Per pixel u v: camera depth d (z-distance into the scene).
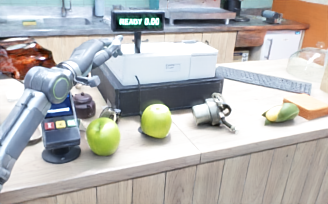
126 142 0.896
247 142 0.938
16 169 0.754
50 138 0.718
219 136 0.961
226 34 2.905
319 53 3.176
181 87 1.079
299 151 1.103
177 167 0.859
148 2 3.092
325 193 1.289
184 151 0.872
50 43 2.318
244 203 1.096
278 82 1.413
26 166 0.767
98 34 2.433
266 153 1.035
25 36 2.447
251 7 3.597
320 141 1.130
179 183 0.928
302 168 1.152
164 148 0.879
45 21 2.675
